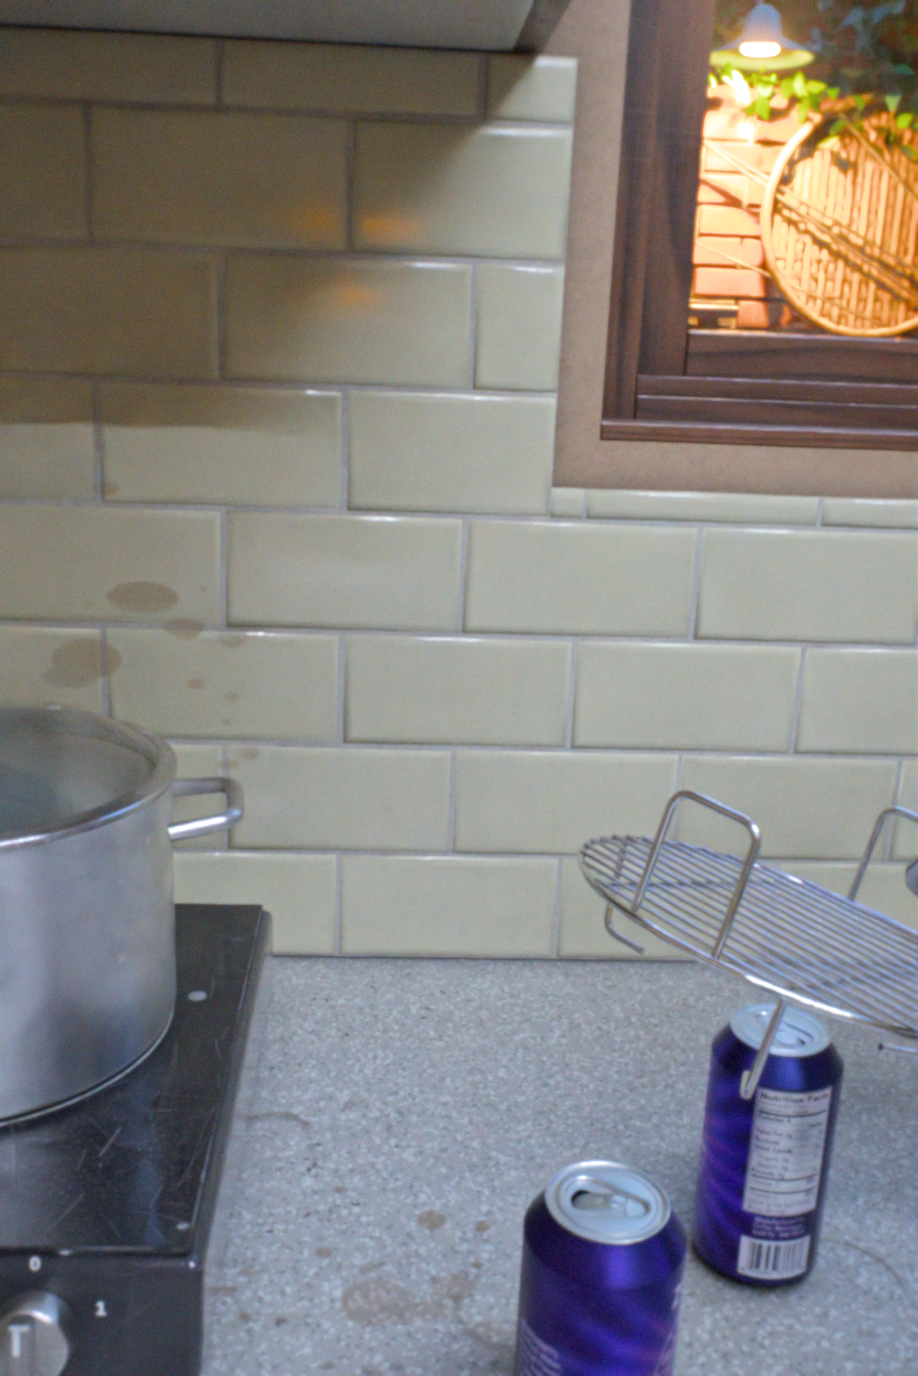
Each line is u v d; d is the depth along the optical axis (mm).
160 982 645
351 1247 607
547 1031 803
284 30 709
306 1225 620
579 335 790
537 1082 748
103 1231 516
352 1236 614
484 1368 539
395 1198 642
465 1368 538
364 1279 587
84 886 578
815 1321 572
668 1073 762
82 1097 604
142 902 616
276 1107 713
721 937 472
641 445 810
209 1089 615
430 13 658
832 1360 551
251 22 693
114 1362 506
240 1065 648
